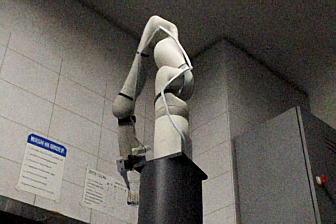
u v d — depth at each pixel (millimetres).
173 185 1134
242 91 3115
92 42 2955
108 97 2841
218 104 2998
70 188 2385
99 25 3069
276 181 2429
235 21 3144
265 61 3449
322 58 3417
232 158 2716
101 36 3036
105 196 2505
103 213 2455
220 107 2971
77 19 2953
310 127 2500
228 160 2723
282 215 2320
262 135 2631
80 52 2846
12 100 2380
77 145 2529
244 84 3172
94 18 3065
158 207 1107
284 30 3204
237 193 2607
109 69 2953
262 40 3280
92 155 2568
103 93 2827
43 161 2343
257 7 3048
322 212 2203
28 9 2716
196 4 3035
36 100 2477
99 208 2449
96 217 2416
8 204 1413
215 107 3008
